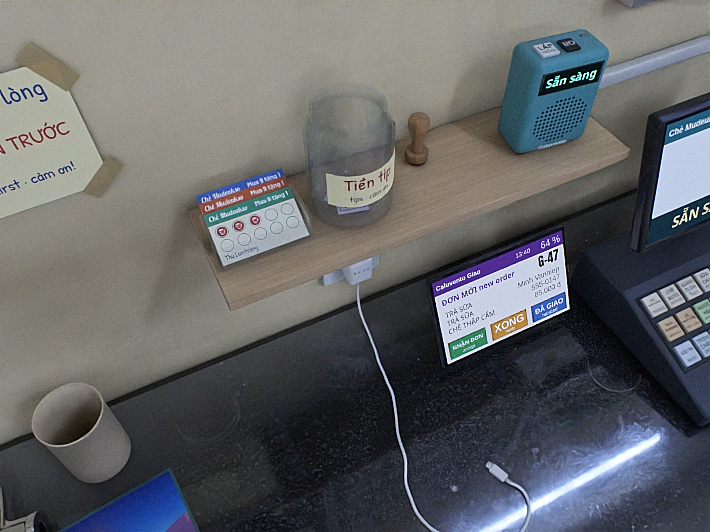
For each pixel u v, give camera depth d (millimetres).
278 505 734
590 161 694
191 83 557
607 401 812
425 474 754
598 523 715
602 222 1016
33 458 775
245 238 610
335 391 828
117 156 576
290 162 676
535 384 830
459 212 647
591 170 700
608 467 756
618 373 838
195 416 808
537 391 823
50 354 718
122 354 775
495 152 706
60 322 690
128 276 687
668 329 801
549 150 707
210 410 813
